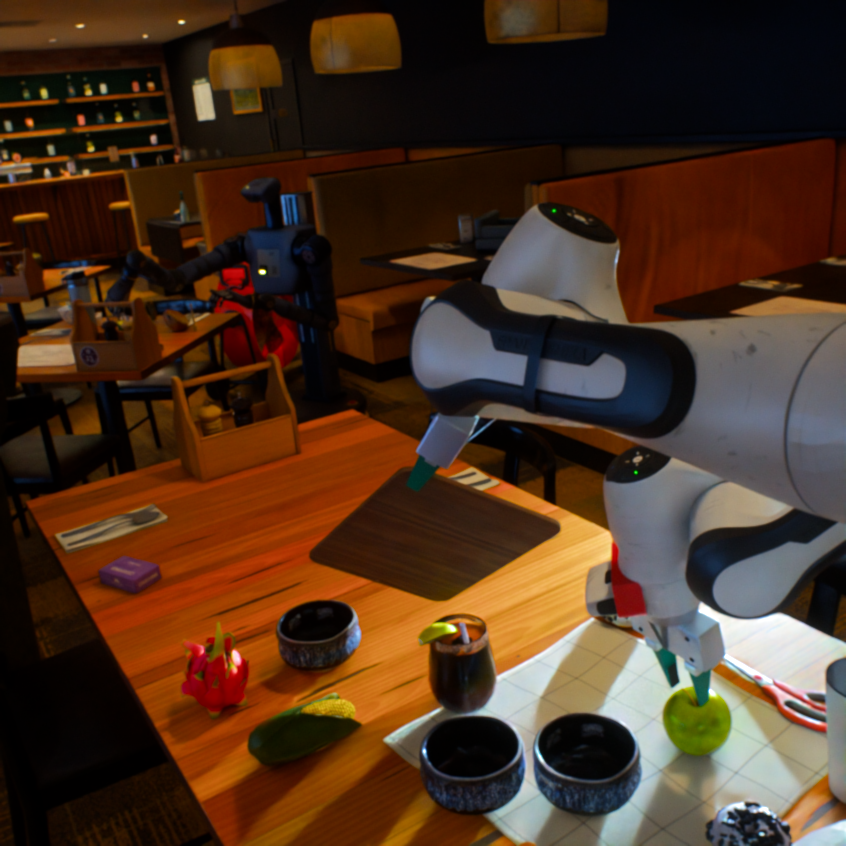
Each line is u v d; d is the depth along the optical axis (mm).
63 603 3046
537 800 1014
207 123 11592
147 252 8437
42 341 3560
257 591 1521
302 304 3917
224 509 1855
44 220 9164
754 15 4660
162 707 1241
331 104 8697
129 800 2121
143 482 2039
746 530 789
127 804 2109
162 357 3120
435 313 628
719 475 494
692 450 485
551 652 1278
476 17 6533
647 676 1207
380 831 992
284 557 1629
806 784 999
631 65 5436
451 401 623
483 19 6474
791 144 4195
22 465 3023
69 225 9971
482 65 6621
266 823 1019
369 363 5164
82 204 9988
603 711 1148
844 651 1220
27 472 2959
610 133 5728
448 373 614
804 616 2579
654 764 1051
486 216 4603
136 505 1917
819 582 1509
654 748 1076
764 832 907
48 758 1582
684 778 1025
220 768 1113
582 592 1424
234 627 1420
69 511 1920
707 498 863
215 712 1209
